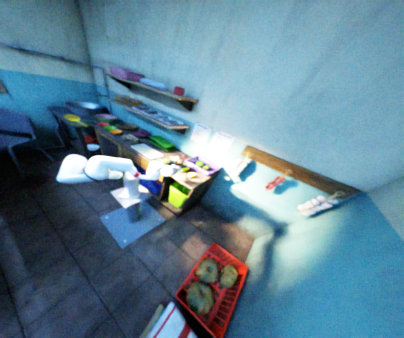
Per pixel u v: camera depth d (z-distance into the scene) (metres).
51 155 1.932
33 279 0.880
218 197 1.548
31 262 0.946
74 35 1.501
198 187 1.141
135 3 1.036
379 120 0.629
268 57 0.746
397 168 0.666
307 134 0.807
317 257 0.695
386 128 0.628
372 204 0.683
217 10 0.777
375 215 0.625
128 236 1.228
